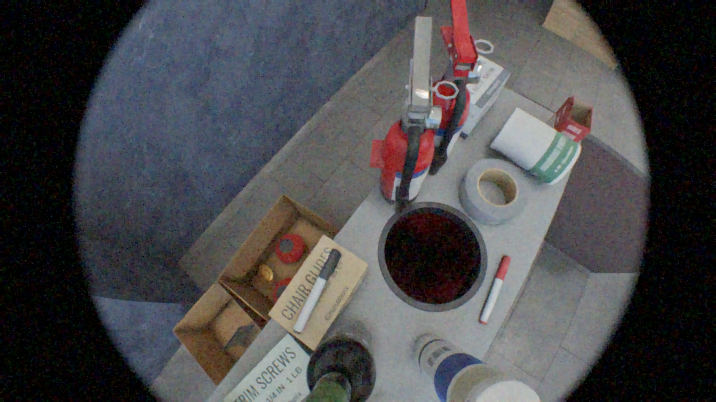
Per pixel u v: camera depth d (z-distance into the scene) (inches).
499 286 17.18
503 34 76.87
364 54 70.01
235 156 51.82
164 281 41.94
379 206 20.59
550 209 19.68
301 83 56.05
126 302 29.16
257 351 16.84
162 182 40.25
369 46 69.69
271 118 54.50
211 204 53.32
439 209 20.43
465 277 24.39
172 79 32.69
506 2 84.67
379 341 16.81
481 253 18.68
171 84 32.98
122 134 30.53
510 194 19.48
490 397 6.24
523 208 17.95
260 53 42.74
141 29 25.18
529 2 85.04
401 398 15.33
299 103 59.39
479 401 6.24
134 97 29.44
